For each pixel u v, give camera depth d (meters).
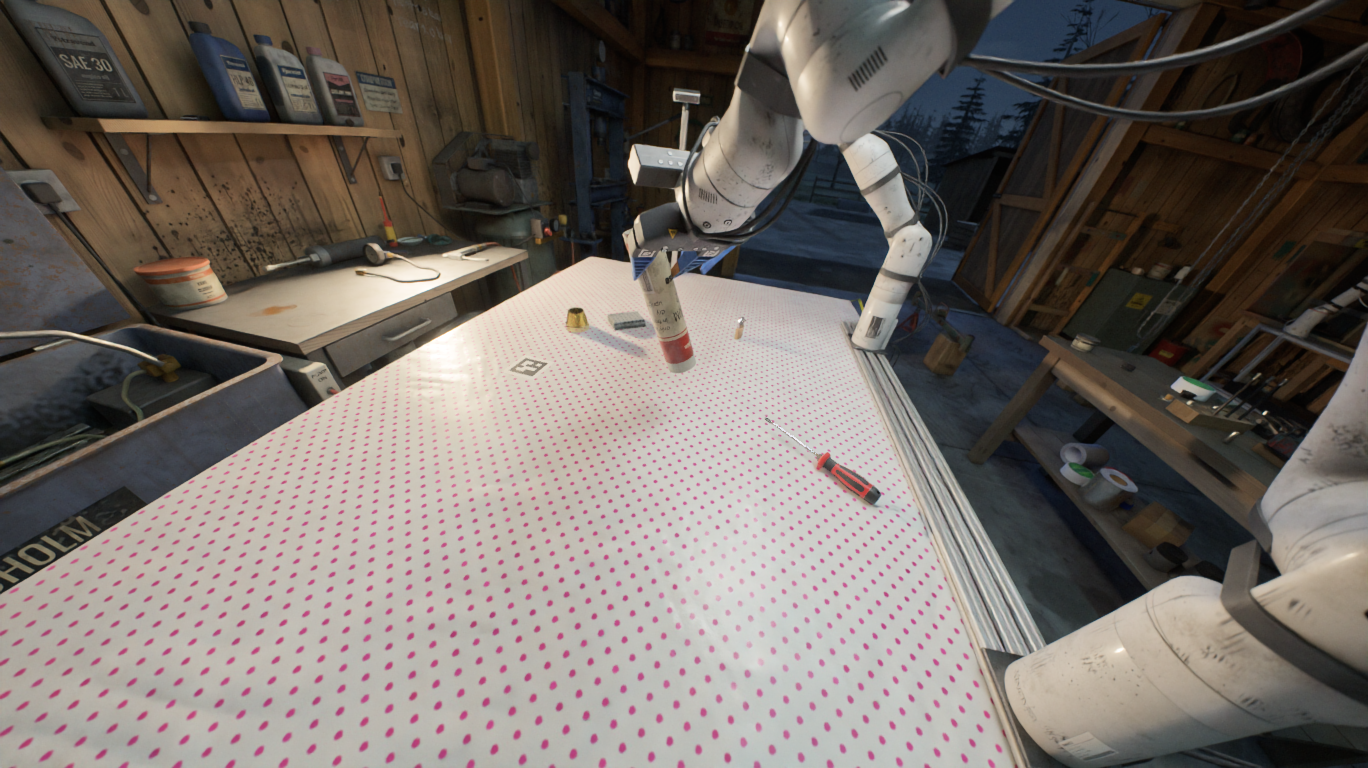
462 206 1.580
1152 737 0.224
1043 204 3.933
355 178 1.255
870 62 0.165
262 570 0.365
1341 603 0.147
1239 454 0.932
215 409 0.594
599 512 0.484
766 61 0.214
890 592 0.431
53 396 0.628
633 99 3.659
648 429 0.638
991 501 1.751
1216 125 2.933
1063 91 4.026
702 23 3.316
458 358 0.762
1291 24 0.124
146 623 0.306
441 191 1.508
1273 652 0.169
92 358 0.673
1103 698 0.247
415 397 0.638
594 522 0.470
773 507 0.523
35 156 0.611
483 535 0.436
